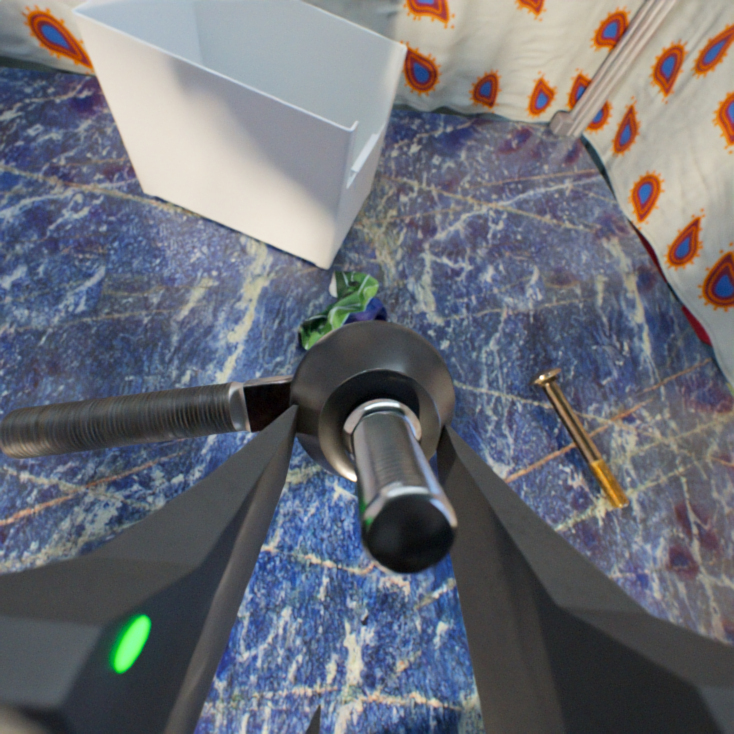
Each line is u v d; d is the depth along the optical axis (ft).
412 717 0.961
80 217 1.413
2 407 1.085
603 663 0.165
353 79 1.401
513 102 2.237
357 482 0.221
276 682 0.938
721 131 1.666
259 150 1.157
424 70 1.998
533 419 1.415
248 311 1.378
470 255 1.731
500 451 1.332
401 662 1.007
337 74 1.405
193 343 1.283
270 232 1.457
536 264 1.792
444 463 0.350
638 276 1.901
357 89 1.425
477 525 0.279
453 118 2.198
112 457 1.085
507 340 1.556
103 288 1.306
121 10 1.127
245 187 1.306
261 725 0.899
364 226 1.680
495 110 2.294
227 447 1.158
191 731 0.228
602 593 0.206
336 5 1.712
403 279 1.590
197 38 1.463
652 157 1.963
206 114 1.116
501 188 1.996
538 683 0.204
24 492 1.007
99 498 1.035
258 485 0.256
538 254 1.825
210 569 0.200
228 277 1.425
